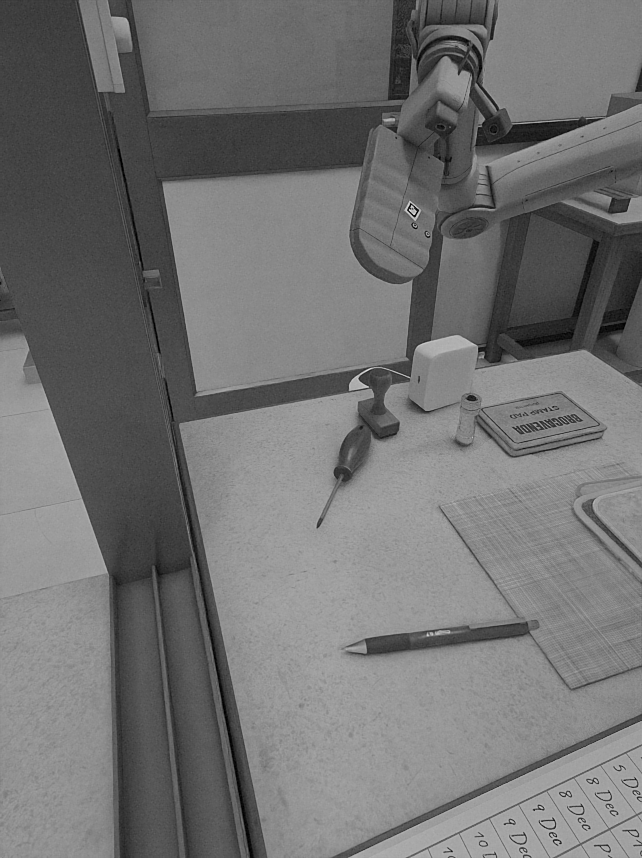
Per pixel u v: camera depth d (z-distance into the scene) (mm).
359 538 480
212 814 304
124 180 1791
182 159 1652
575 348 2013
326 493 525
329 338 2165
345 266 2018
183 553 429
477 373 702
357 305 2122
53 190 270
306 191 1829
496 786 321
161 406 353
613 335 2768
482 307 2508
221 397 2145
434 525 491
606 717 357
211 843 293
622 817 301
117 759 315
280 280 1971
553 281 2549
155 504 395
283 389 2212
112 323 314
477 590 435
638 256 2622
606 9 1962
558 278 2549
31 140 256
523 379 690
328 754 339
